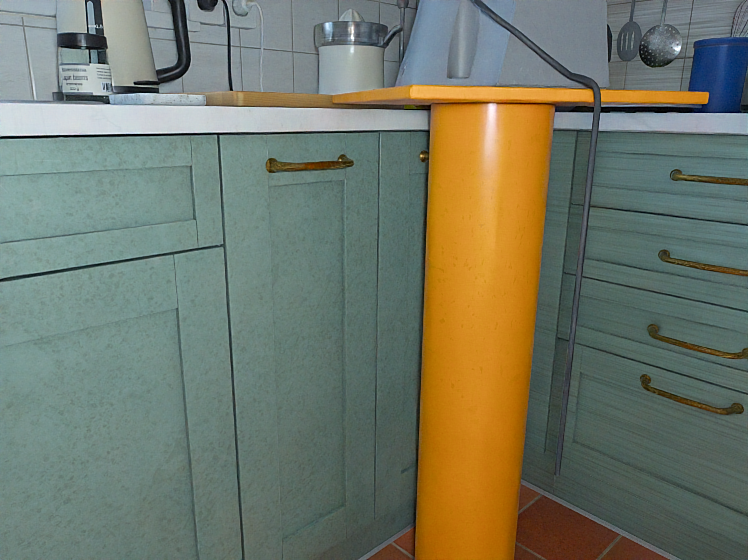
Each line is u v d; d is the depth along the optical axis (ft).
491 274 2.321
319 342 3.104
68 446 2.296
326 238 2.990
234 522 2.920
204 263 2.512
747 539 3.510
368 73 4.035
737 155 3.186
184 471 2.688
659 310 3.639
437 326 2.489
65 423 2.269
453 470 2.592
